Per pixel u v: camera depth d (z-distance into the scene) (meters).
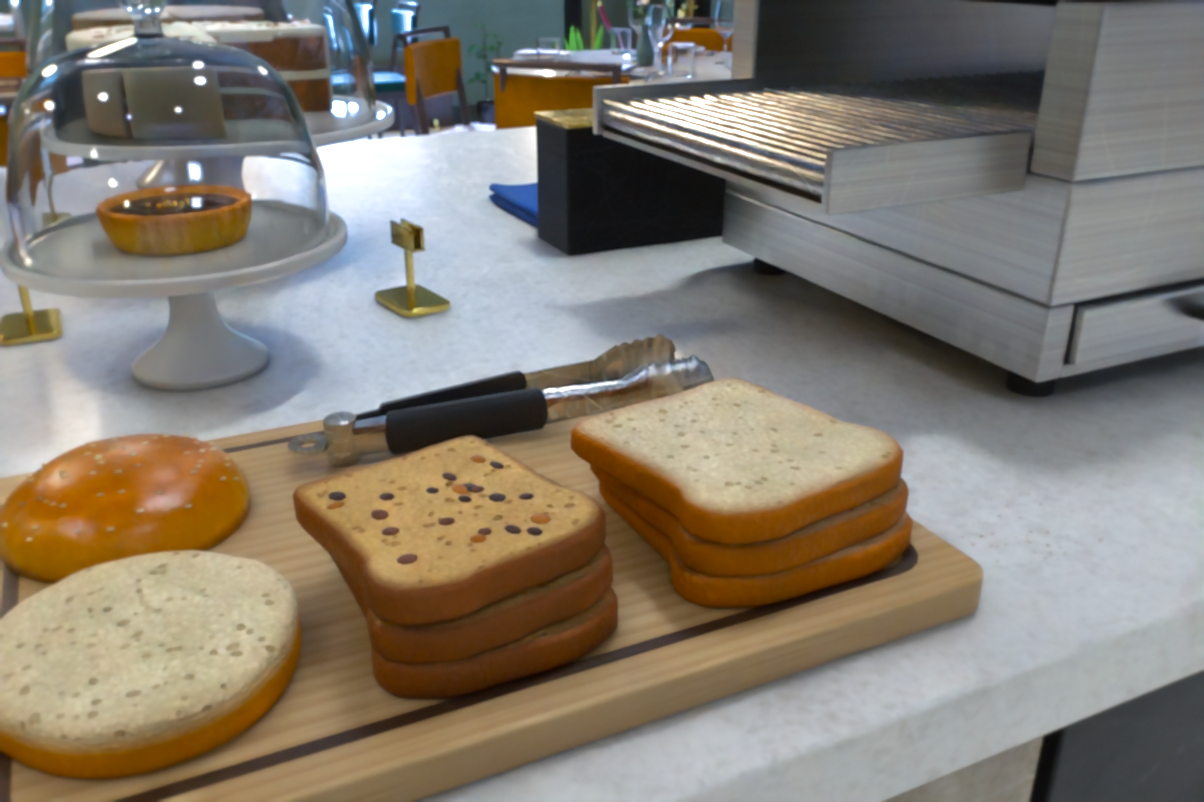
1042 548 0.477
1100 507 0.512
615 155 0.901
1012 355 0.616
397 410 0.516
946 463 0.555
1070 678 0.414
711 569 0.396
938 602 0.416
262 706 0.344
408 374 0.669
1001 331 0.620
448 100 7.000
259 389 0.647
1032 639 0.415
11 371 0.674
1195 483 0.534
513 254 0.924
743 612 0.401
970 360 0.691
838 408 0.620
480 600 0.347
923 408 0.620
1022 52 0.910
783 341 0.724
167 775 0.323
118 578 0.386
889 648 0.410
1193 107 0.576
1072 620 0.427
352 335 0.735
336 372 0.672
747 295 0.817
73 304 0.798
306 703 0.354
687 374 0.565
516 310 0.785
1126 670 0.430
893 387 0.649
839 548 0.413
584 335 0.735
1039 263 0.586
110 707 0.322
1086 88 0.540
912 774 0.390
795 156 0.555
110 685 0.332
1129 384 0.653
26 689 0.330
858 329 0.746
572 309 0.787
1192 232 0.614
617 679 0.365
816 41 0.816
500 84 3.016
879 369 0.676
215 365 0.652
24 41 3.590
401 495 0.395
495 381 0.552
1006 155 0.572
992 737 0.404
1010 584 0.451
